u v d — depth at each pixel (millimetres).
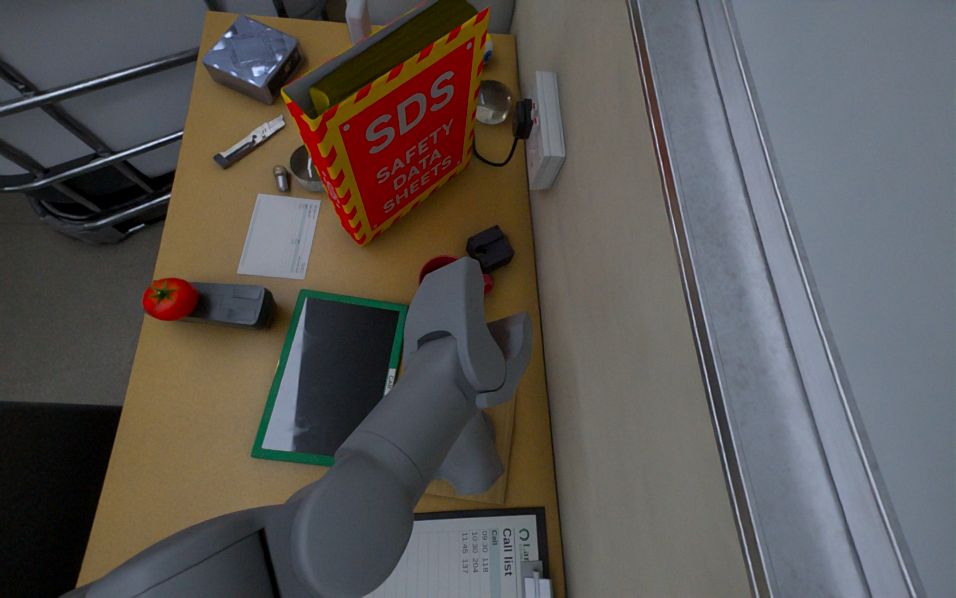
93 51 965
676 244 214
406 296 696
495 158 801
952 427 147
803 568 171
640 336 375
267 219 712
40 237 1399
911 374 158
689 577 311
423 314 373
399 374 655
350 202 581
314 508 224
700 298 196
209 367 630
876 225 168
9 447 538
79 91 984
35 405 567
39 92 963
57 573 604
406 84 485
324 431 607
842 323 181
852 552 175
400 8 916
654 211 350
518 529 600
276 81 771
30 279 1355
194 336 642
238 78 745
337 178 519
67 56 950
